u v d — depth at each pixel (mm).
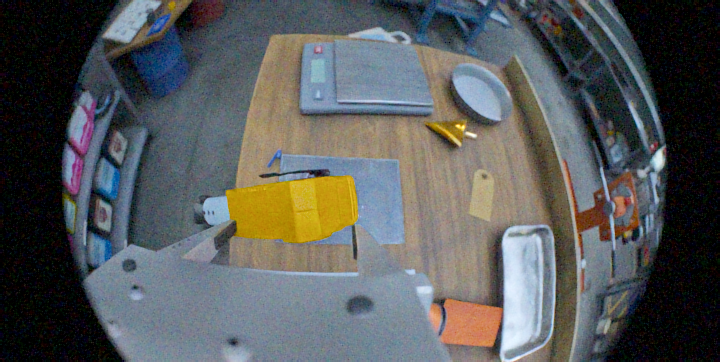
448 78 506
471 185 415
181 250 91
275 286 58
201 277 55
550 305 328
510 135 480
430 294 77
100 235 796
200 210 179
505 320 303
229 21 1709
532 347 294
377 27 1895
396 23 1968
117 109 1084
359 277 66
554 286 335
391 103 421
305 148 389
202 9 1492
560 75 2380
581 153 1875
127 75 1113
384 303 54
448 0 1721
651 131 1108
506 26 1804
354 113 427
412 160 412
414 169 407
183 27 1635
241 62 1540
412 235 366
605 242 1549
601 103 2064
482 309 312
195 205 175
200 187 1187
